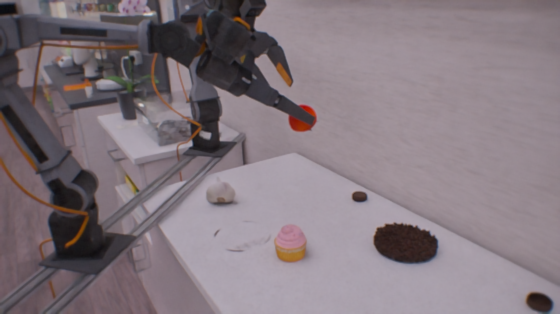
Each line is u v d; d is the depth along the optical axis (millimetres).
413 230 857
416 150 929
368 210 981
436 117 864
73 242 784
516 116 720
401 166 979
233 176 1195
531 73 683
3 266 2415
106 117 1975
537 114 689
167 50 690
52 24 665
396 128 966
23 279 2295
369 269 778
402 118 943
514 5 682
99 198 2319
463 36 772
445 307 678
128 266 2368
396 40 908
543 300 679
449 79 818
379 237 848
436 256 805
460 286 722
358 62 1024
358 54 1018
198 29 702
